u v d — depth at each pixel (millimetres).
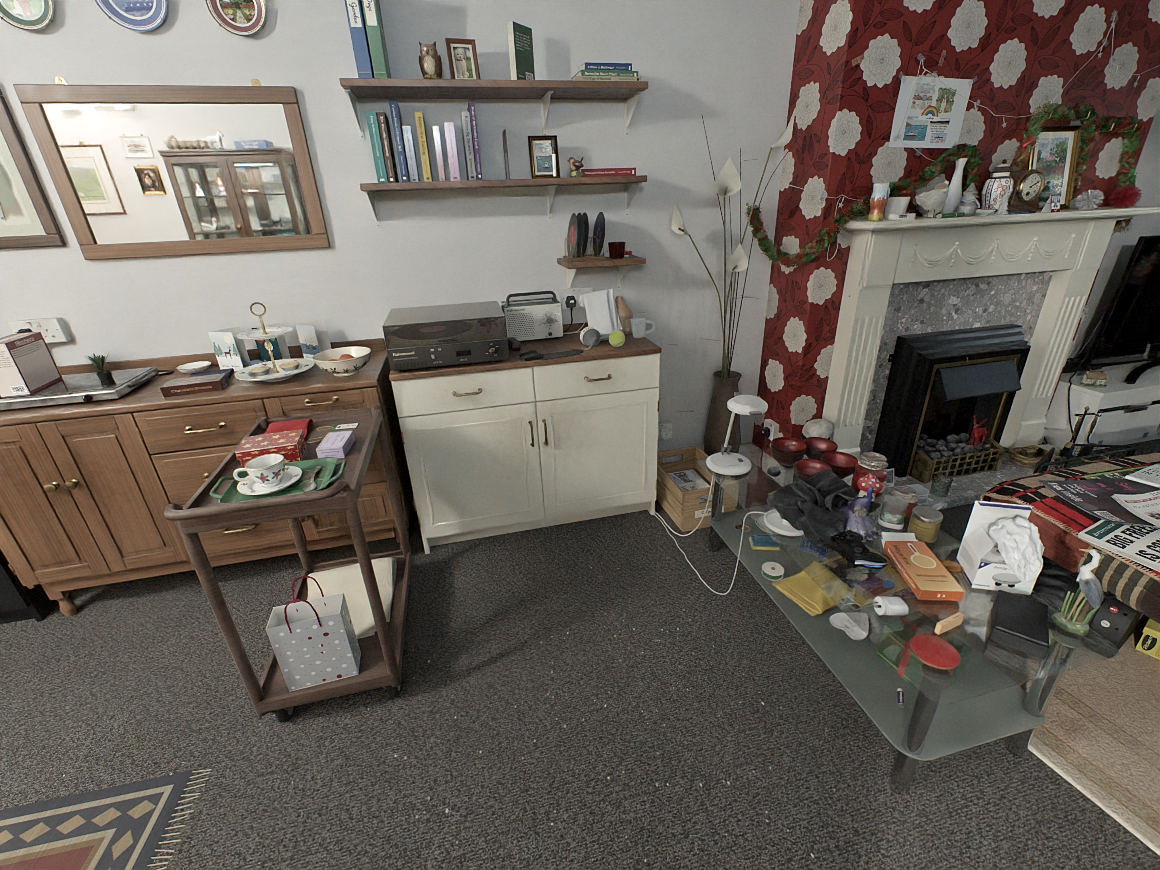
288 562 2170
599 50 1952
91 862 1182
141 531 1807
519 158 2030
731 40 2047
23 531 1715
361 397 1806
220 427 1708
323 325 2041
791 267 2317
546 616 1838
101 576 1856
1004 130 2129
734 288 2295
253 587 2033
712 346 2557
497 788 1305
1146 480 1552
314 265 2004
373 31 1605
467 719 1482
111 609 1947
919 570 1357
